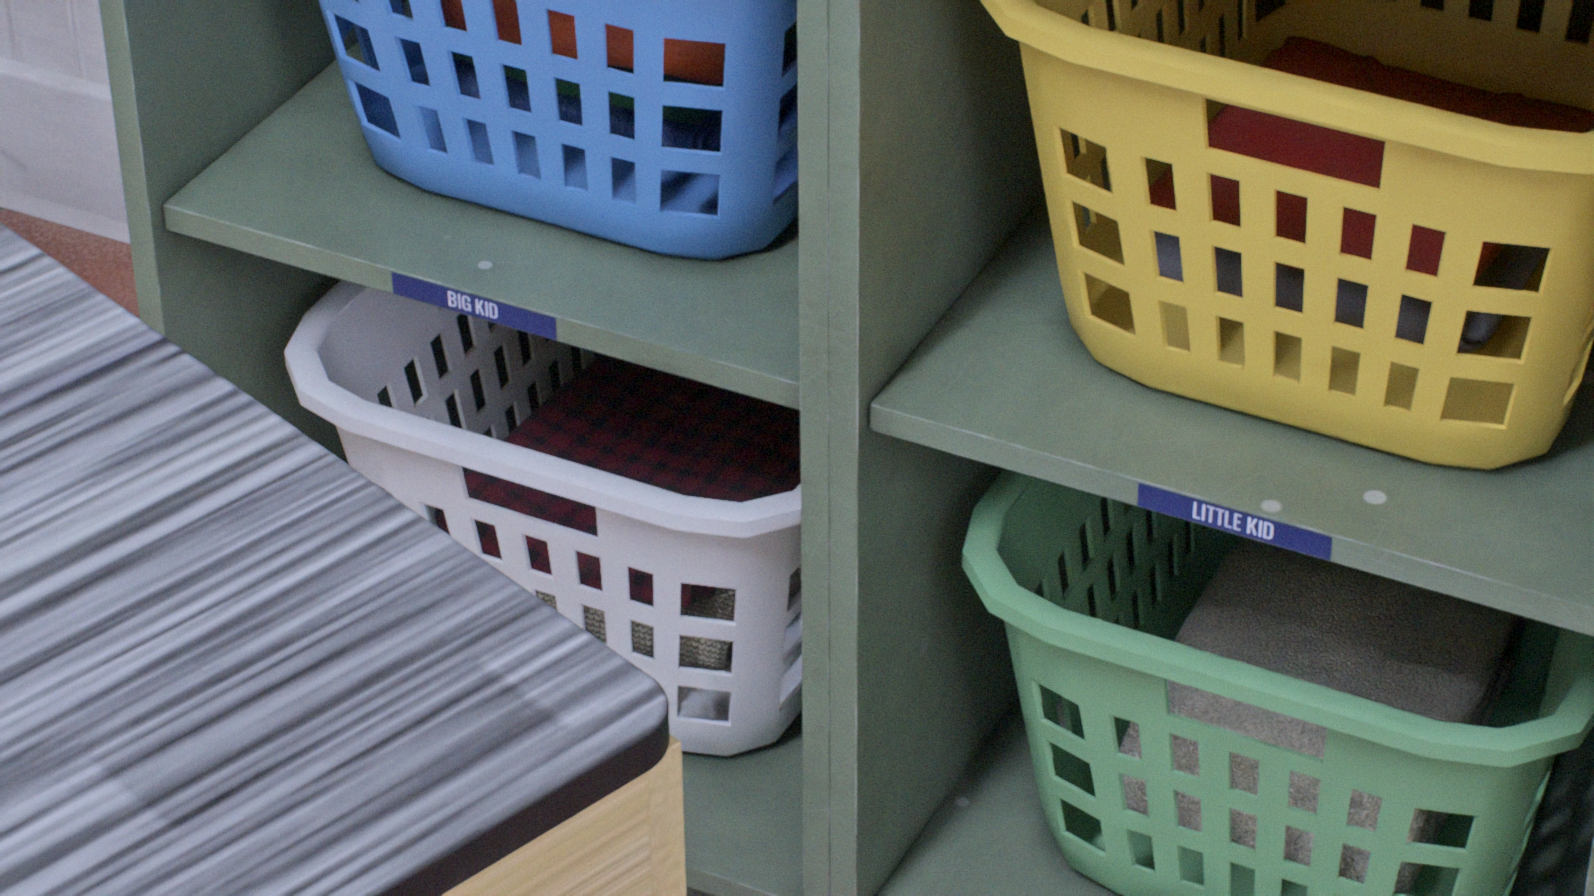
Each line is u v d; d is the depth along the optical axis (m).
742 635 2.307
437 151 2.209
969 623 2.324
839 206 1.982
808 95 1.951
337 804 1.383
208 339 2.325
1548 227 1.870
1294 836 2.278
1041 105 1.988
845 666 2.164
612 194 2.162
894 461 2.126
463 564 1.501
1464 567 1.941
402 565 1.501
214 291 2.317
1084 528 2.490
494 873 1.396
